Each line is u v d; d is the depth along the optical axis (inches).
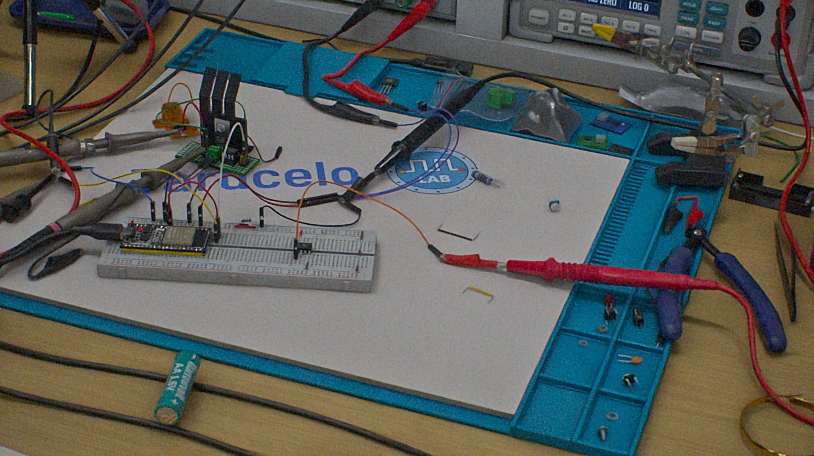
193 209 39.12
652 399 33.39
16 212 38.26
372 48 47.13
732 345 35.59
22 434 32.11
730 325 36.24
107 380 33.70
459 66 46.34
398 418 32.98
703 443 32.64
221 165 37.78
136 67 46.23
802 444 32.72
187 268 36.28
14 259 36.33
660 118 44.28
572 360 34.71
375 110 43.86
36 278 36.33
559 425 32.79
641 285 36.06
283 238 37.50
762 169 42.43
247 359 34.32
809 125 42.22
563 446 32.27
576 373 34.31
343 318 35.43
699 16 44.64
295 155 41.58
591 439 32.44
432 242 38.23
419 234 38.51
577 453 32.23
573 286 36.87
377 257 37.58
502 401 33.11
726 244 39.18
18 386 33.42
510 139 42.73
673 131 43.83
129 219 38.01
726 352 35.35
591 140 43.09
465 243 38.24
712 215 39.77
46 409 32.81
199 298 35.89
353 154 41.73
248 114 43.40
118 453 31.72
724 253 37.80
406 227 38.76
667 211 40.08
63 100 44.10
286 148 41.87
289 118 43.29
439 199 39.94
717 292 37.37
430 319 35.52
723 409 33.61
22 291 35.87
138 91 44.96
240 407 33.10
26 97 43.22
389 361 34.14
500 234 38.64
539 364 34.25
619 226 39.39
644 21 45.30
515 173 41.19
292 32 48.61
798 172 41.39
